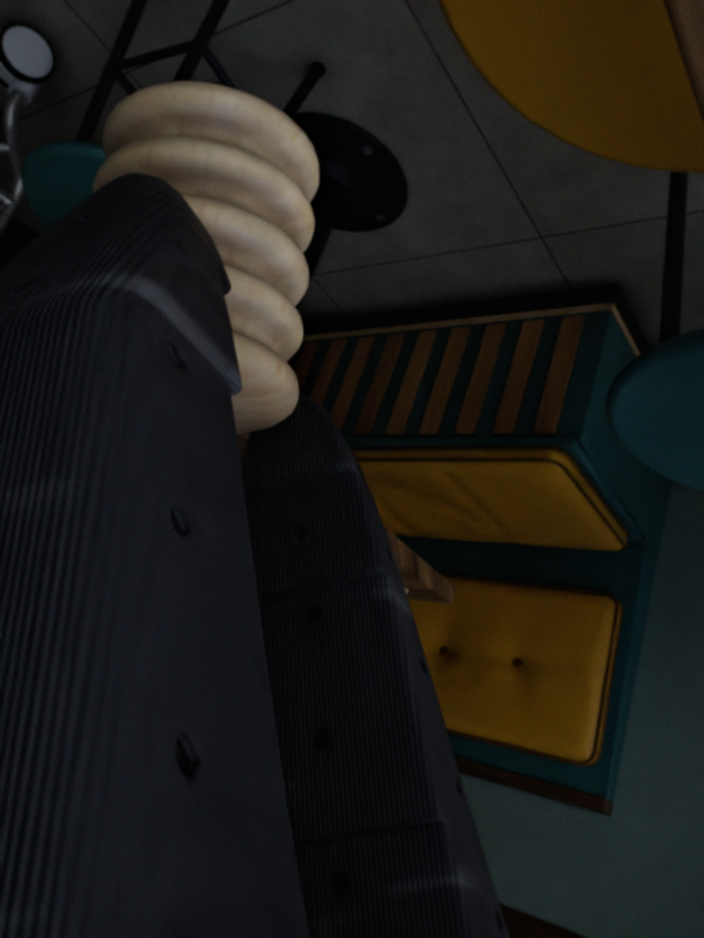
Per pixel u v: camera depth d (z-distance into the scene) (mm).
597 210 1532
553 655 1698
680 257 956
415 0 1274
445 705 1790
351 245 1857
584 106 544
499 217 1630
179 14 1442
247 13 1394
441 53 1342
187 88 71
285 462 78
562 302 1746
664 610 1757
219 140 72
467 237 1711
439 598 1372
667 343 750
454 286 1870
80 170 1149
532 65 529
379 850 62
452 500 1764
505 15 505
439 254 1788
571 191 1512
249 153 70
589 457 1540
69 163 1142
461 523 1853
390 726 65
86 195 1201
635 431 877
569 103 545
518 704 1698
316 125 1555
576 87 533
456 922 58
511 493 1618
